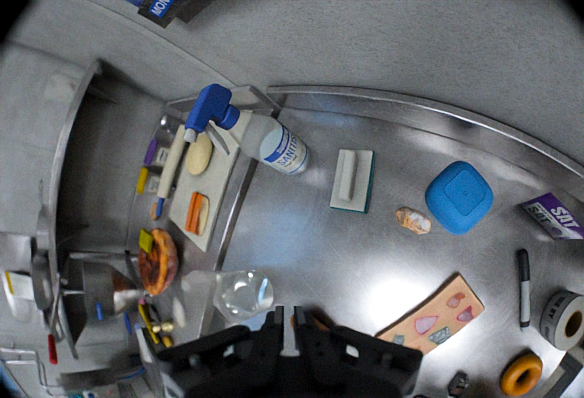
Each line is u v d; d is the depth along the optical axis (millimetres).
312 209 379
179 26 209
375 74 236
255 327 412
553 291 126
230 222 532
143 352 667
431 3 86
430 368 222
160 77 463
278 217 416
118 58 324
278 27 198
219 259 542
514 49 69
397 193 303
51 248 340
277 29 203
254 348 76
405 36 143
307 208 385
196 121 207
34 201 347
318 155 388
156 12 136
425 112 236
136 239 866
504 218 203
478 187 201
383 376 66
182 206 648
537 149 133
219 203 542
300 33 202
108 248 742
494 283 199
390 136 318
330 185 367
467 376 181
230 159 533
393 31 144
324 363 63
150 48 283
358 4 126
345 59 229
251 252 442
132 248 855
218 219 549
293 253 387
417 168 290
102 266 473
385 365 70
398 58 183
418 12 104
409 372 64
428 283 258
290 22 184
